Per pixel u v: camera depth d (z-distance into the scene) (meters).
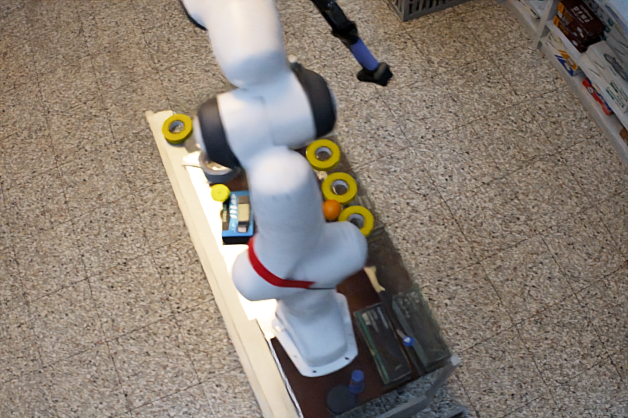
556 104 2.850
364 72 1.498
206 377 2.383
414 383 1.891
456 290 2.489
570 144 2.754
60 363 2.420
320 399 1.884
